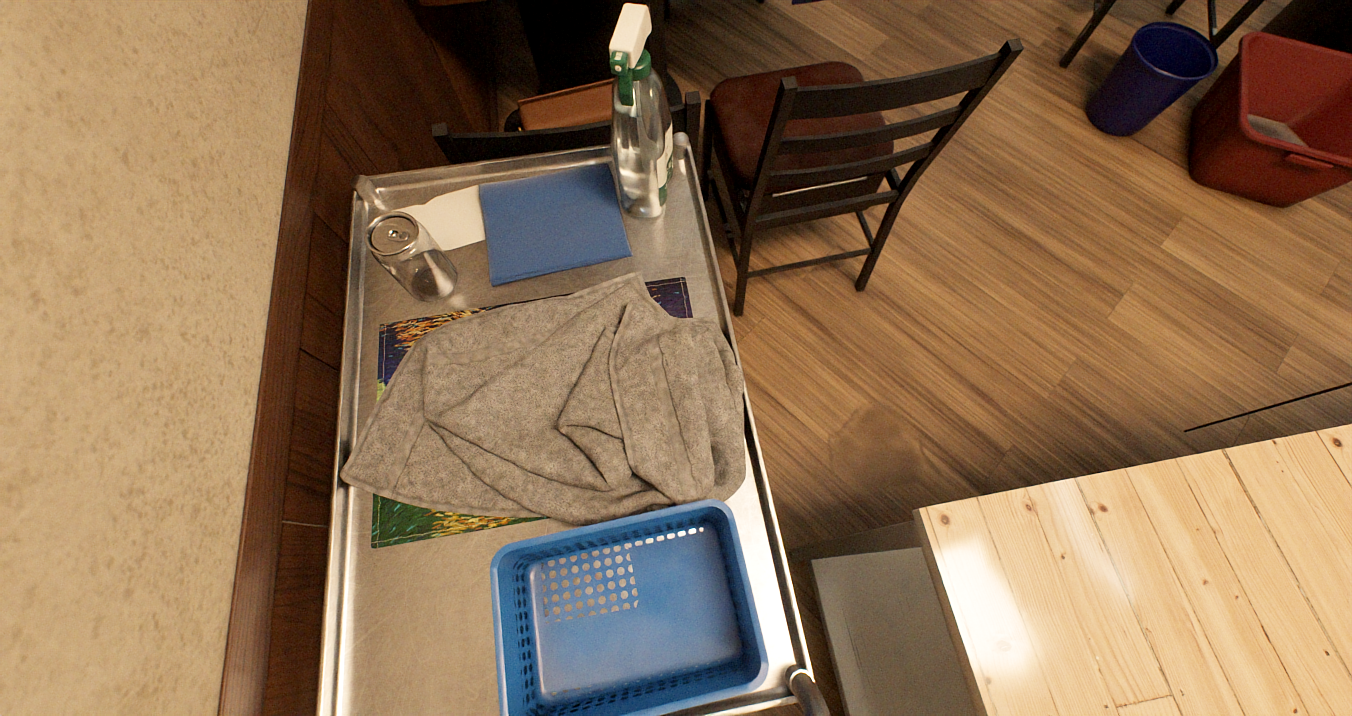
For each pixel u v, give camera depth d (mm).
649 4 1475
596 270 725
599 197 764
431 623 563
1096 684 526
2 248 349
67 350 378
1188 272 1714
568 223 746
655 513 534
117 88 450
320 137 742
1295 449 616
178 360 465
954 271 1710
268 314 586
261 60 647
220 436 497
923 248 1742
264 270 592
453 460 619
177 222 488
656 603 569
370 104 928
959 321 1644
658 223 754
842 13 2159
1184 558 571
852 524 1418
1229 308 1666
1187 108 1977
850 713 1064
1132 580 562
